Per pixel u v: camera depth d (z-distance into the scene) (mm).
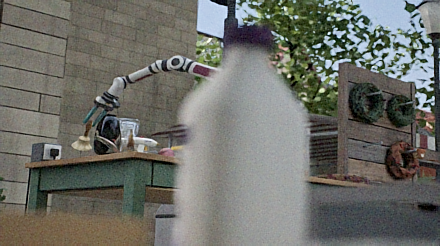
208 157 513
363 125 4903
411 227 923
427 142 9721
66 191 3445
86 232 424
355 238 846
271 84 548
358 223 853
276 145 526
